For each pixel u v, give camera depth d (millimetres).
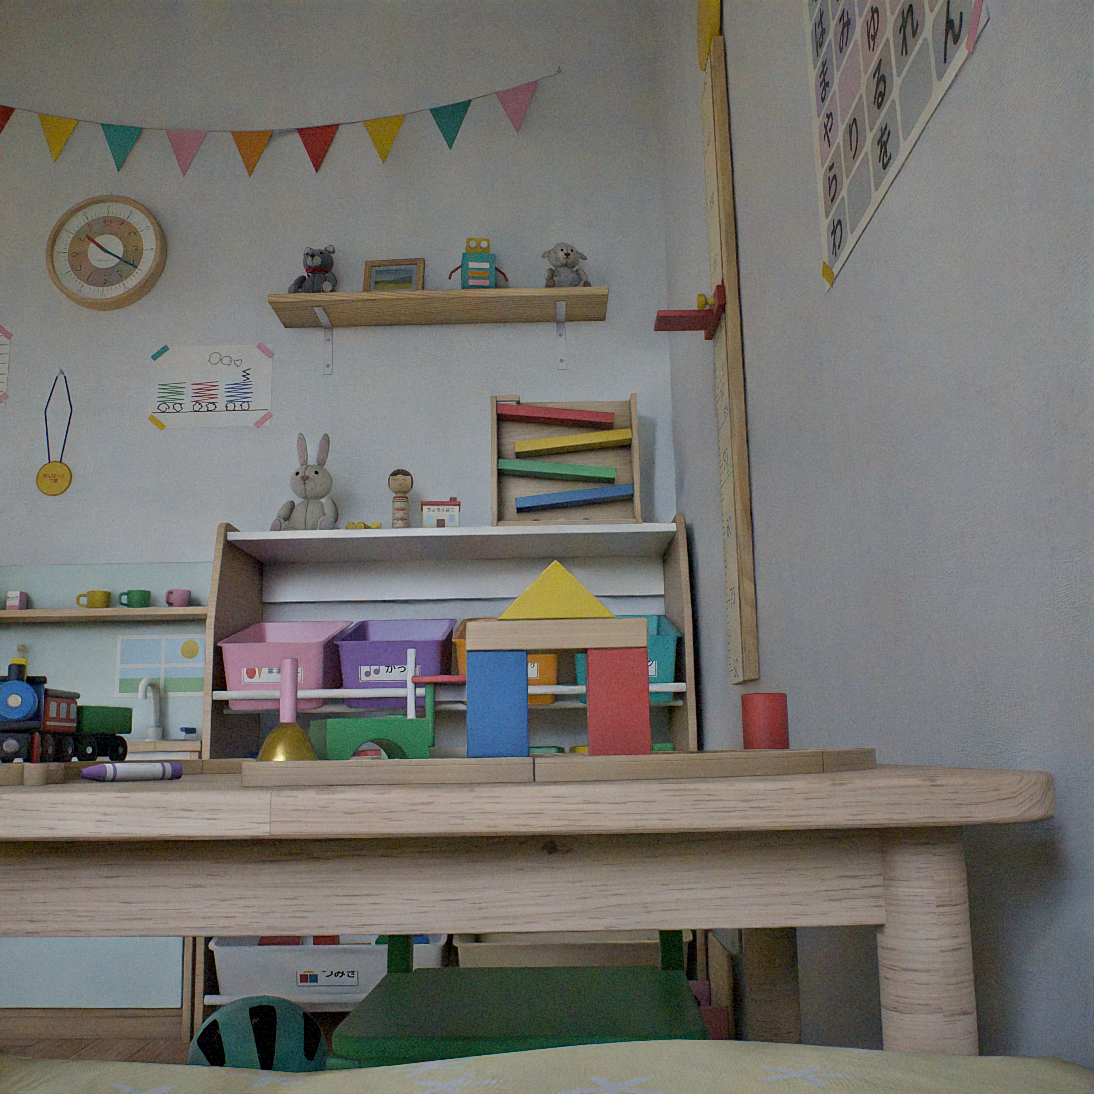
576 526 2173
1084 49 566
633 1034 870
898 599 902
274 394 2549
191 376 2557
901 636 896
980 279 715
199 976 1965
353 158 2656
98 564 2446
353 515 2495
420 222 2624
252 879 562
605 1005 970
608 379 2548
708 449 1965
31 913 559
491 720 746
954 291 762
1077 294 583
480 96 2674
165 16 2733
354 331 2575
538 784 529
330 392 2548
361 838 565
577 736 2401
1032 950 653
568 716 2409
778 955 948
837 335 1075
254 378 2554
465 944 1963
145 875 562
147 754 2071
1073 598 596
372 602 2458
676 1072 346
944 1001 535
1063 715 610
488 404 2540
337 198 2637
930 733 830
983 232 708
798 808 512
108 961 2002
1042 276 624
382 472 2512
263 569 2445
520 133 2664
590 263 2601
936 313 799
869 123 949
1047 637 628
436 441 2525
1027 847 659
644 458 2513
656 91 2682
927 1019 535
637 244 2609
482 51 2706
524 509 2341
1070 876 603
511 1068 365
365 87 2691
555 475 2351
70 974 1999
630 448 2394
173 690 2393
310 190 2642
